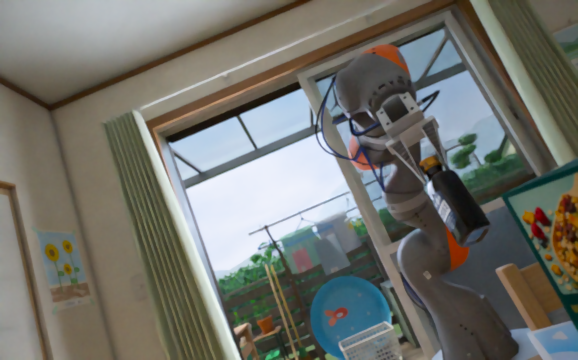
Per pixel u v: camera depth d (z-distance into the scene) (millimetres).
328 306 3763
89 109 2222
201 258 2039
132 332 1910
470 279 1865
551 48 1931
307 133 4150
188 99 2178
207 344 1794
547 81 1892
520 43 1929
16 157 1779
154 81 2225
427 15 2192
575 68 1862
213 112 2260
